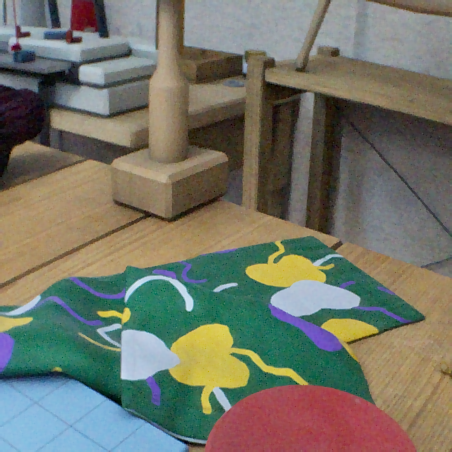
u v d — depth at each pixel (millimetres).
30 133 572
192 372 322
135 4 1535
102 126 970
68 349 300
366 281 446
